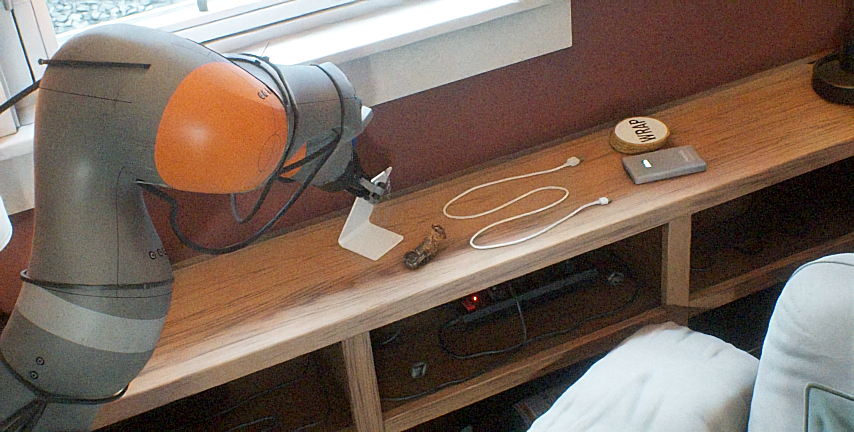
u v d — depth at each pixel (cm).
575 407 168.7
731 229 217.1
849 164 231.2
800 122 201.4
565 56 197.0
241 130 103.7
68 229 105.3
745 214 219.6
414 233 184.8
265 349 165.3
